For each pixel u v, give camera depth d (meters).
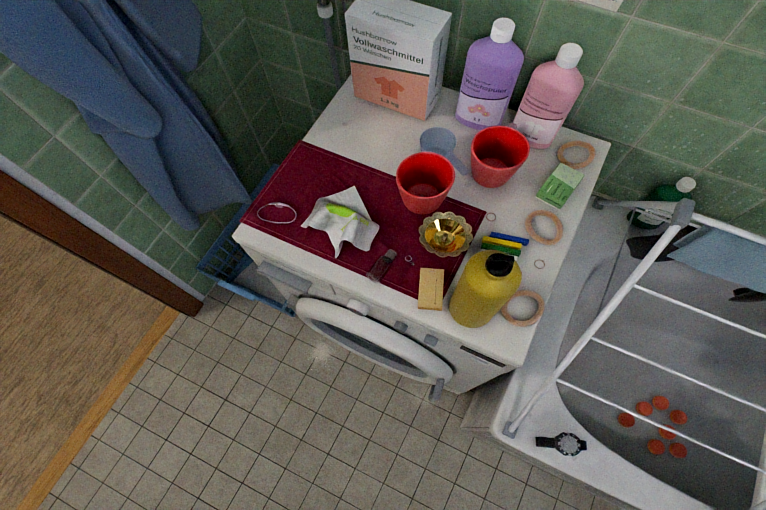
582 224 1.203
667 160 1.033
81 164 0.976
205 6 1.093
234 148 1.459
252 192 1.631
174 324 1.680
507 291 0.618
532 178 0.927
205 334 1.663
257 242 0.878
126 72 0.862
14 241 1.834
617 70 0.889
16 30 0.651
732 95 0.832
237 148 1.474
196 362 1.622
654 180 1.105
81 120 0.931
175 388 1.586
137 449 1.507
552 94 0.809
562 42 0.888
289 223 0.889
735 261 0.776
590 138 0.965
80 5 0.714
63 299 1.728
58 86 0.743
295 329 1.665
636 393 1.435
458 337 0.797
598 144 0.959
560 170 0.896
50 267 1.784
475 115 0.938
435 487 1.447
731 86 0.818
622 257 1.223
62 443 1.519
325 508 1.428
